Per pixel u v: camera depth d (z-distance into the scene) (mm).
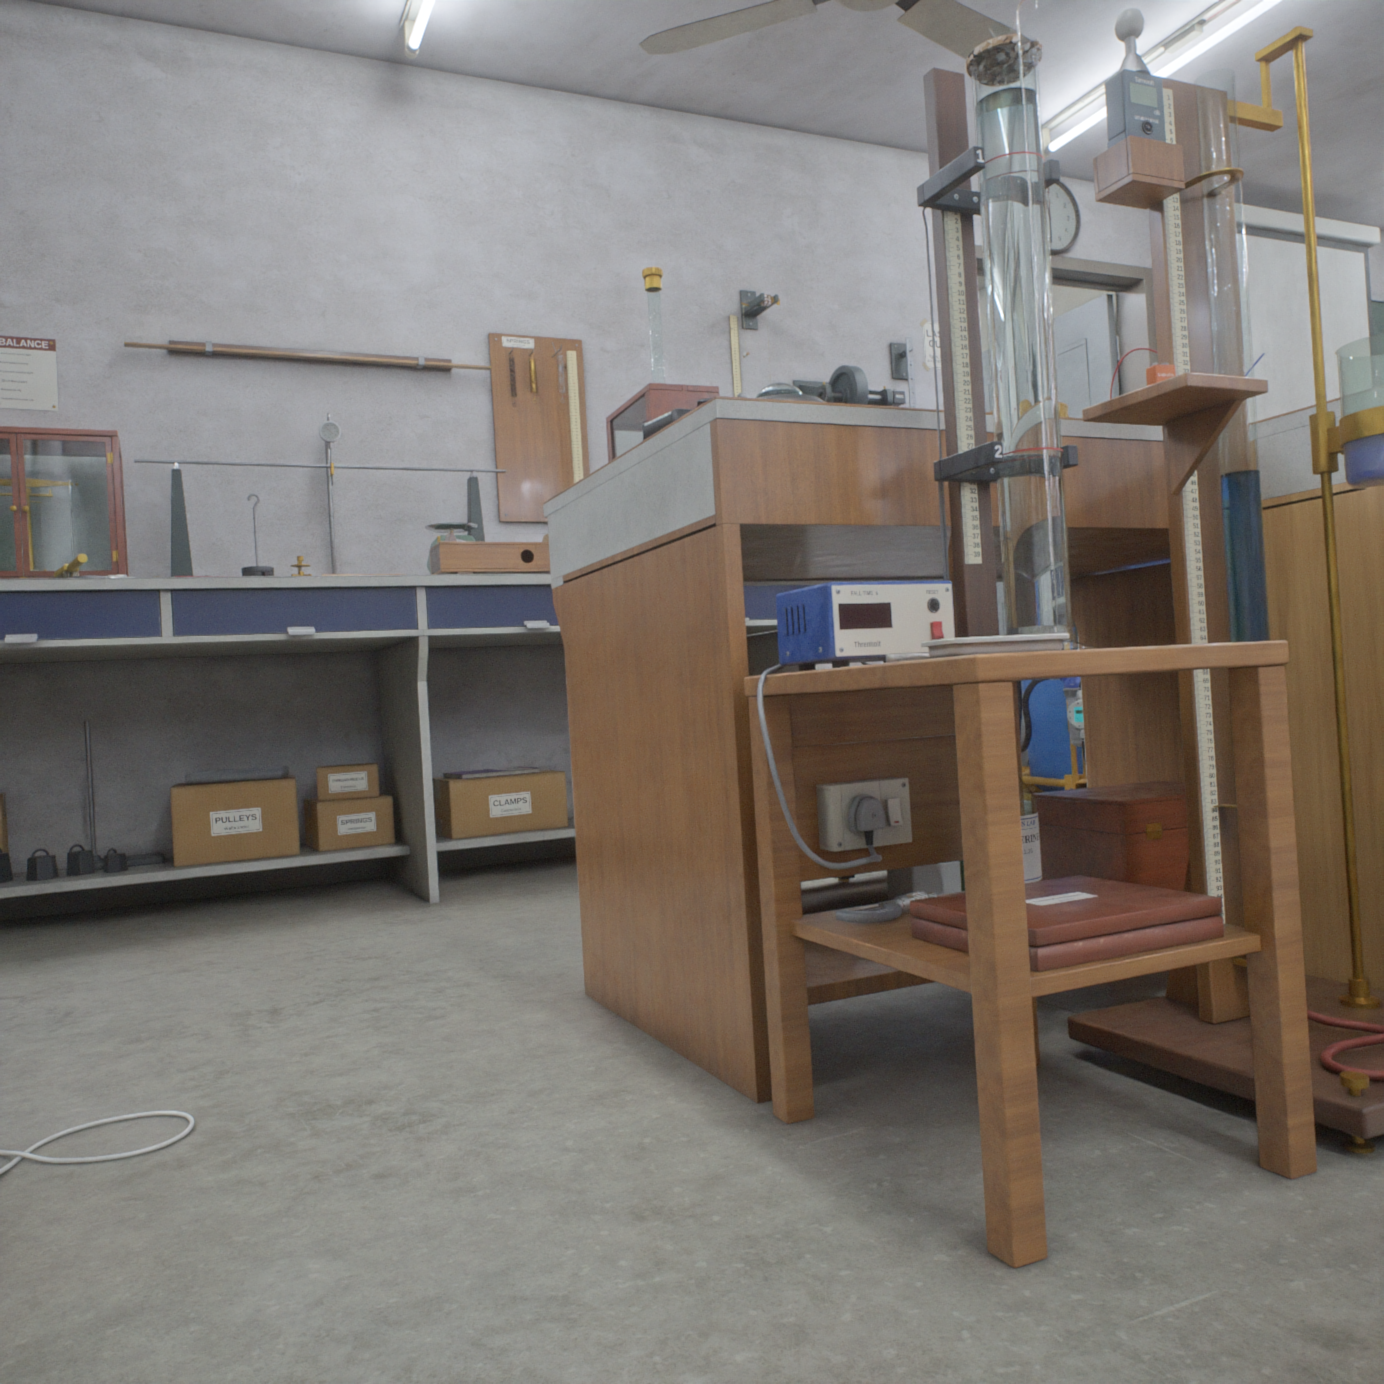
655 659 1494
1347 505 1480
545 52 3418
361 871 3312
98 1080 1524
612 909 1691
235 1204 1101
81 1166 1222
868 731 1291
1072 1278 874
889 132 4034
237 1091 1444
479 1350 823
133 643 2519
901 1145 1148
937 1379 757
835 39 3440
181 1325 883
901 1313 839
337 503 3319
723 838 1334
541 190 3602
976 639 959
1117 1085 1281
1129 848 1620
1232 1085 1170
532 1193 1086
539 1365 800
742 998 1310
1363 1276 852
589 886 1781
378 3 3138
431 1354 822
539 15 3235
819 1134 1190
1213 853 1323
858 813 1241
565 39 3358
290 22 3199
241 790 2926
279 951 2325
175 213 3168
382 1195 1102
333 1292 920
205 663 3162
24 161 3023
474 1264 953
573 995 1827
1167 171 1281
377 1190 1114
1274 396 4716
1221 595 1342
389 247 3404
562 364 3515
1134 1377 746
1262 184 4652
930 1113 1230
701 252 3823
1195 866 1328
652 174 3759
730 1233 981
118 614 2510
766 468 1321
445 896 2907
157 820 3100
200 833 2891
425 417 3430
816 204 4011
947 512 1423
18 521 2737
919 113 3913
